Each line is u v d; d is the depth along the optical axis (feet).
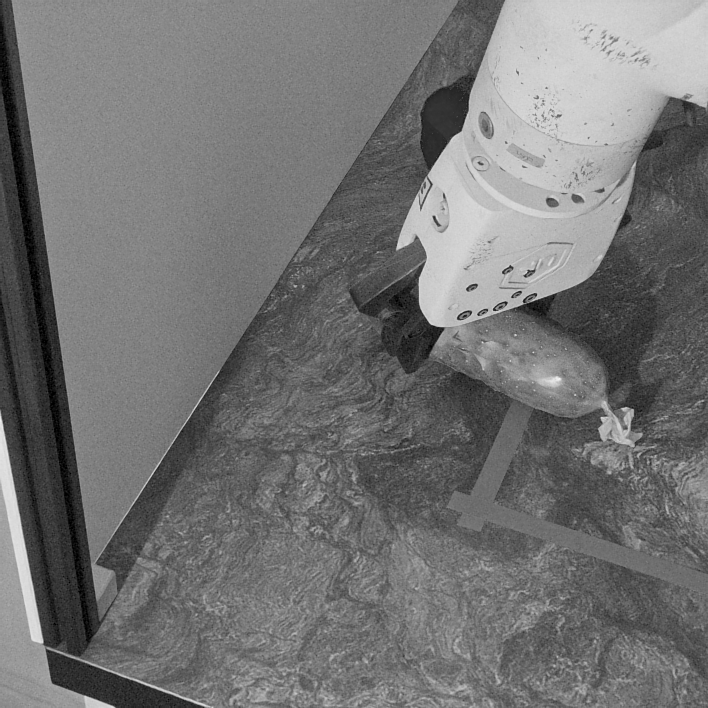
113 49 2.017
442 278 2.394
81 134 1.999
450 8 3.624
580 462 2.655
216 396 2.739
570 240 2.421
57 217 2.001
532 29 1.991
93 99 2.003
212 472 2.614
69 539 2.169
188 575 2.460
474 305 2.477
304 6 2.666
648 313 2.927
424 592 2.450
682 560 2.511
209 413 2.710
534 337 2.657
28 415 1.978
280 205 2.847
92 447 2.327
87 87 1.978
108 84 2.032
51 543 2.159
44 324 1.910
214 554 2.491
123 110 2.098
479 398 2.755
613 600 2.450
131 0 2.027
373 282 2.464
